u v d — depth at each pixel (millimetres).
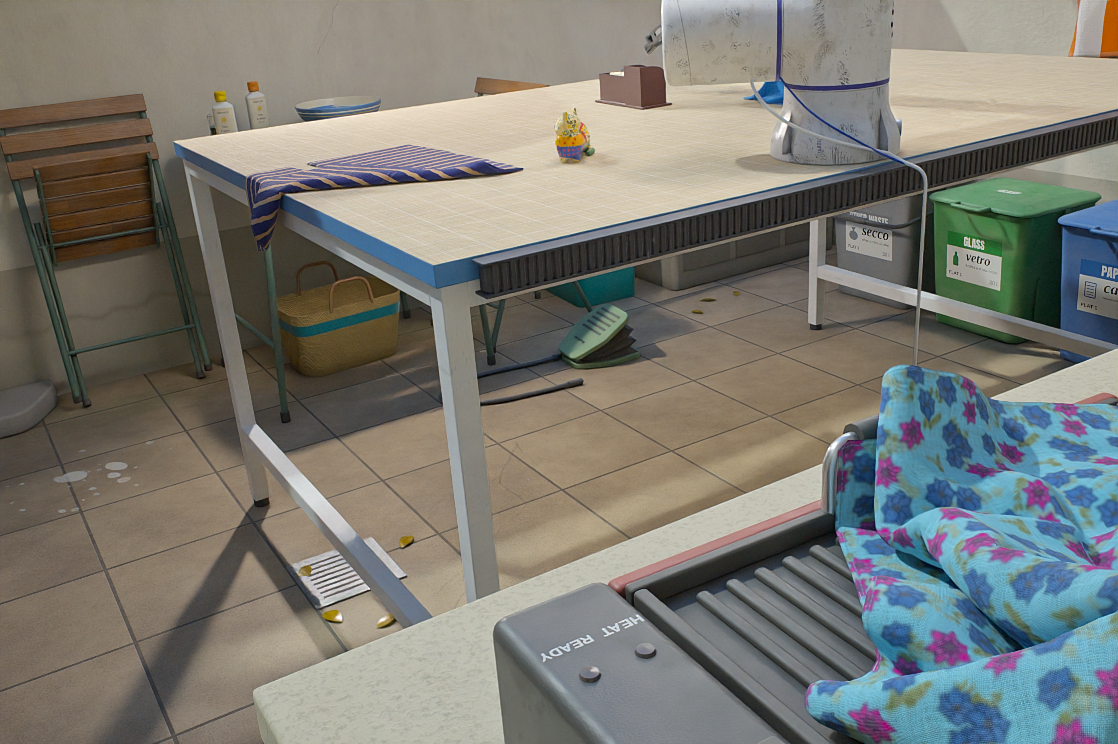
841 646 442
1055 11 3325
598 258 1344
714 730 384
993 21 3514
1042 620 375
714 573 491
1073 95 2037
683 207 1436
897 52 2882
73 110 3162
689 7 1589
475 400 1354
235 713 1893
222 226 3519
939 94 2169
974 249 3238
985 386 2967
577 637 440
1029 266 3126
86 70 3184
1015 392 869
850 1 1544
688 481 2571
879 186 1577
